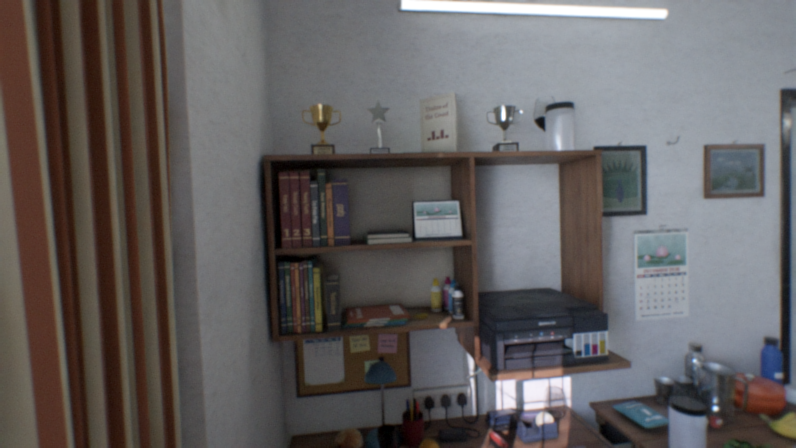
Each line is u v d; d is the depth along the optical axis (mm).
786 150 1650
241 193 952
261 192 1165
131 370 496
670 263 1588
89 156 413
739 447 1181
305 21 1369
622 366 1151
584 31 1515
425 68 1433
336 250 1174
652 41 1556
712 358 1642
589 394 1568
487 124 1473
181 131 656
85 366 414
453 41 1445
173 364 594
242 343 910
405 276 1440
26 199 336
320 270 1222
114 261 454
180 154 657
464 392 1463
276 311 1154
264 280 1157
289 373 1401
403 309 1327
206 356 690
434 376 1476
